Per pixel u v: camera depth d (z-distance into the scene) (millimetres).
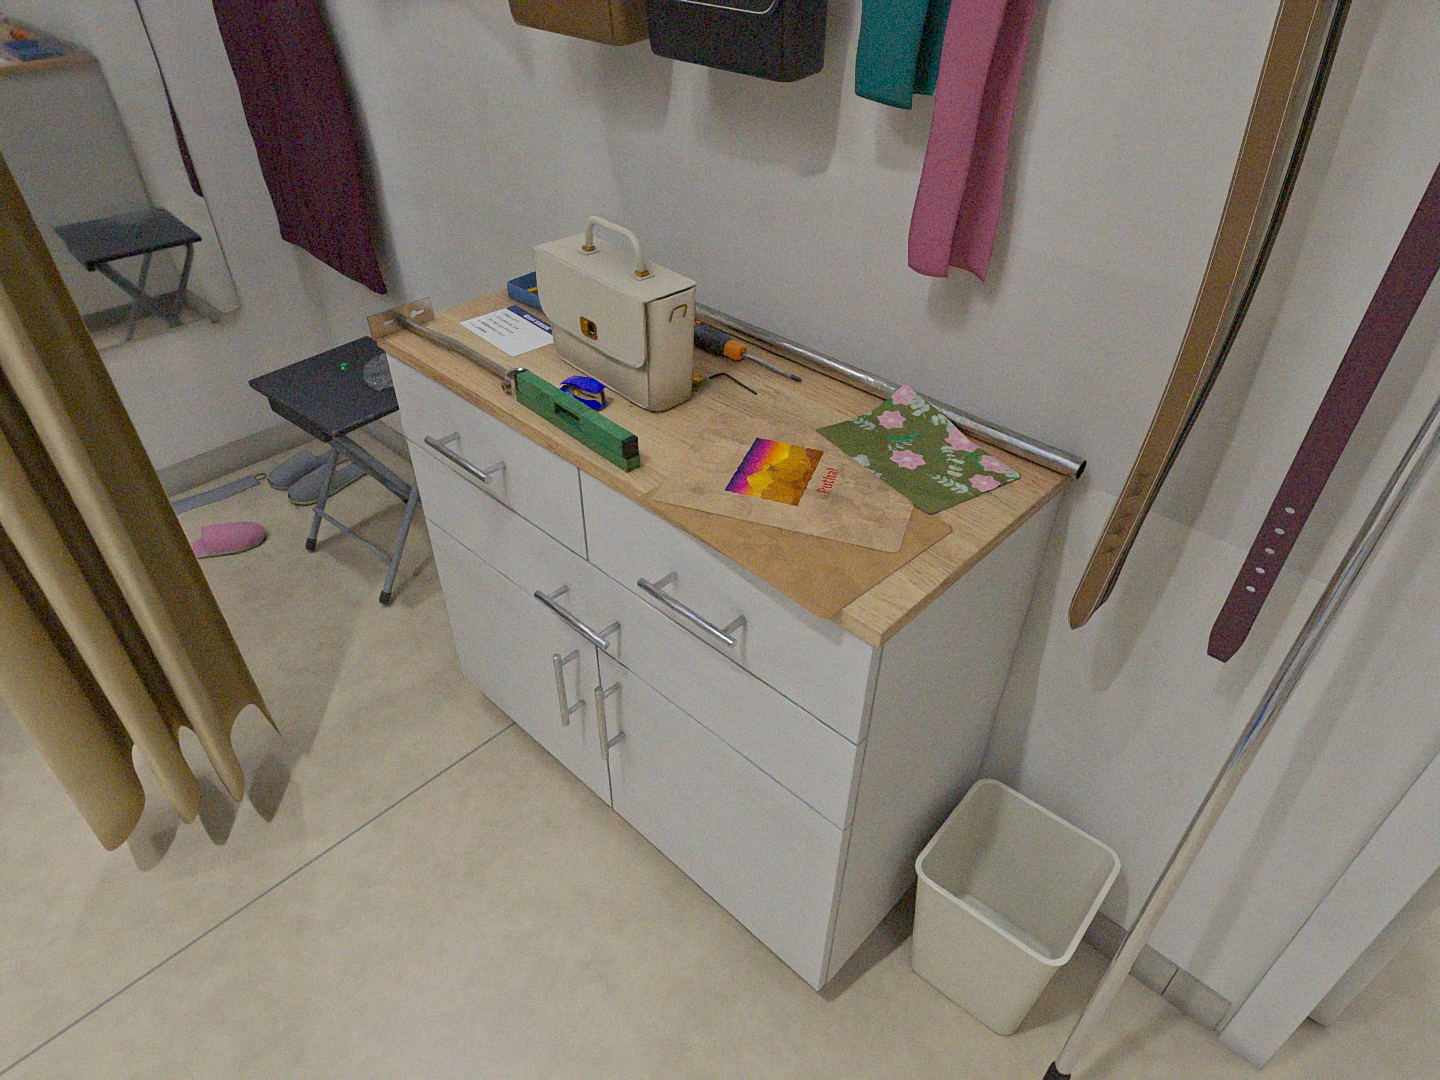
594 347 1210
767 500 1027
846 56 1069
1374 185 785
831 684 965
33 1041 1339
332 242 2078
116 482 1331
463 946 1449
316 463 2459
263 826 1618
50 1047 1333
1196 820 979
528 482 1239
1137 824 1287
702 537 976
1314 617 854
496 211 1705
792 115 1156
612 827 1620
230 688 1634
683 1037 1344
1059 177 961
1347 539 926
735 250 1327
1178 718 1160
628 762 1428
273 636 1990
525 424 1162
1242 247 780
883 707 985
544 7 1219
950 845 1366
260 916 1487
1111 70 883
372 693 1863
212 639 1574
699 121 1266
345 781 1693
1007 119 940
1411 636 926
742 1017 1367
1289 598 993
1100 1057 1331
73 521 1352
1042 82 931
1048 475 1076
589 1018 1364
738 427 1152
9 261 1139
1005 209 1017
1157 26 842
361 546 2237
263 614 2044
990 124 957
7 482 1091
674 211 1379
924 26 962
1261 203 756
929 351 1171
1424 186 763
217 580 2133
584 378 1184
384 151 1887
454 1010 1372
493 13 1464
